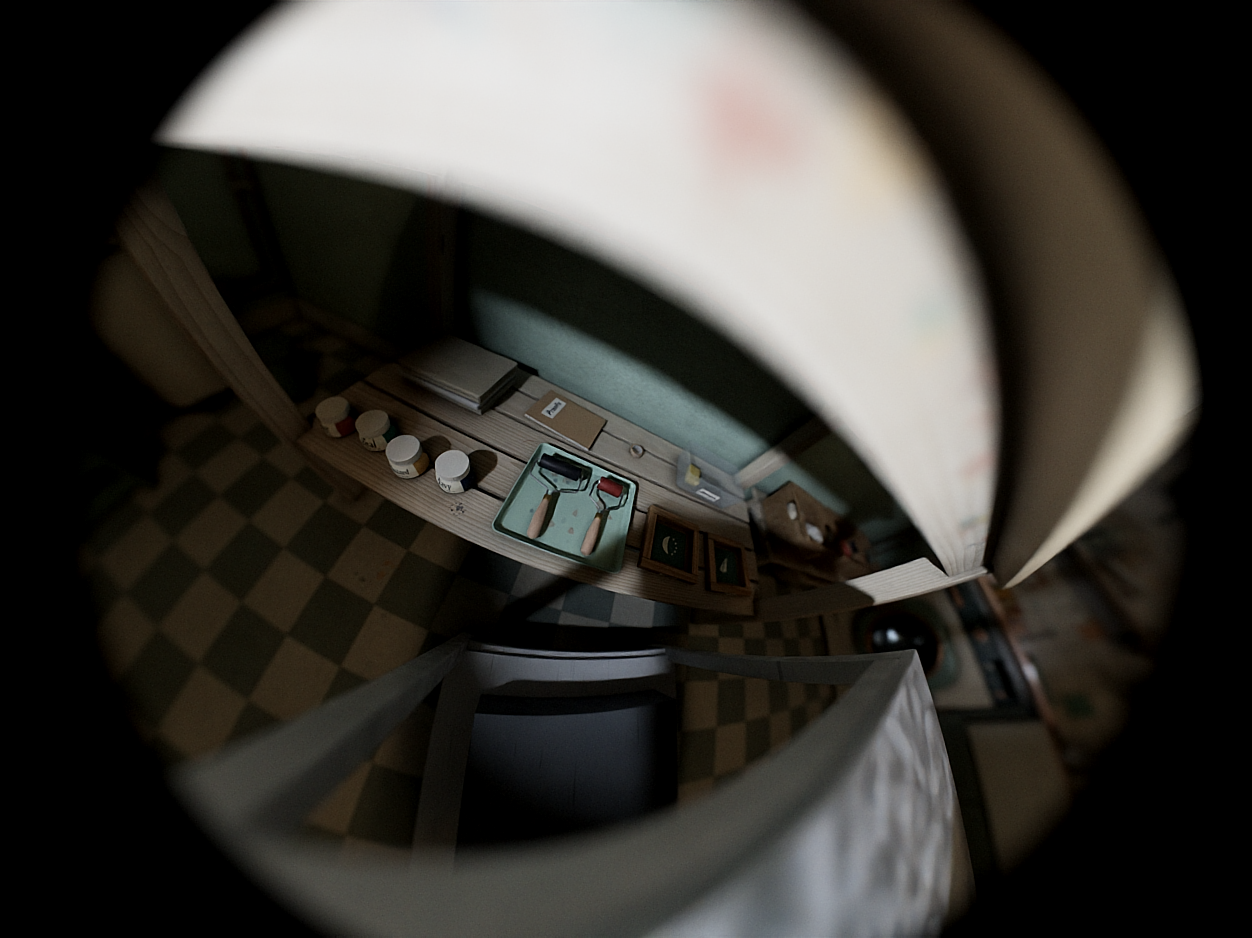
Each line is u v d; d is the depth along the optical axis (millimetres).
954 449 60
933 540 119
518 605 534
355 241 376
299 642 211
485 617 475
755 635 797
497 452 477
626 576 450
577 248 436
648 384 700
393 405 398
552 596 592
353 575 355
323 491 396
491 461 457
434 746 201
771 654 764
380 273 466
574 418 643
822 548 659
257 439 315
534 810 156
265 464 312
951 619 468
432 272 417
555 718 264
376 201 306
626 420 773
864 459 734
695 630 712
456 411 479
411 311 575
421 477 359
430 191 274
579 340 622
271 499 295
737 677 647
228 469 234
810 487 920
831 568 826
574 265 467
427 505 340
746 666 312
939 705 342
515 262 466
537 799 169
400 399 420
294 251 346
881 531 1118
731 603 520
